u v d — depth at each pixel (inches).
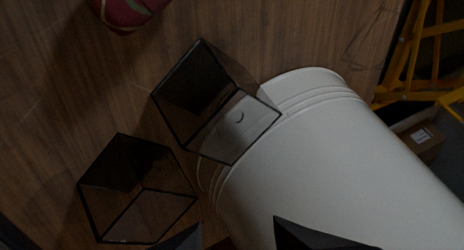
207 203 24.89
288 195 17.10
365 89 24.91
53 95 14.58
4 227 16.45
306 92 19.26
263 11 16.72
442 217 15.72
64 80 14.38
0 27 12.14
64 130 15.86
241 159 18.78
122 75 15.45
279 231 8.56
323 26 19.14
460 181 100.39
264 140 18.41
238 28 16.68
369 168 16.80
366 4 19.58
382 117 109.45
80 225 20.32
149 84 16.38
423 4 75.47
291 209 16.87
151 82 16.36
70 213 19.34
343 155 17.17
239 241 19.35
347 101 19.55
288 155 17.69
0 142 14.82
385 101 93.98
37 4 12.21
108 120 16.61
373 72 24.04
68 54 13.79
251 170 18.36
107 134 17.10
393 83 92.30
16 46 12.75
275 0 16.63
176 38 15.51
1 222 16.40
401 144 18.79
